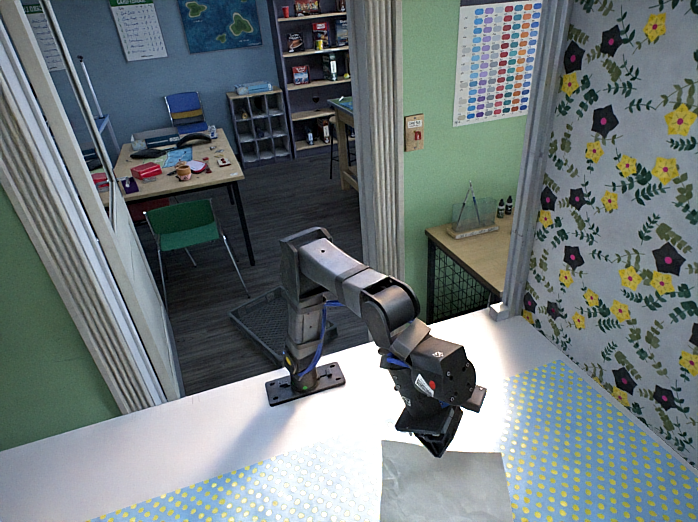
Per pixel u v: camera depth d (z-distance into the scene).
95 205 1.415
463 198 1.704
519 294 1.177
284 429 0.957
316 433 0.941
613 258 0.873
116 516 0.819
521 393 0.986
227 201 4.543
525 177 1.018
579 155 0.893
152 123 5.153
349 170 4.405
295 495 0.826
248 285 3.136
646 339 0.843
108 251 1.497
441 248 1.630
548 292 1.085
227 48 5.029
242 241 3.735
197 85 5.121
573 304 1.011
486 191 1.726
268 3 4.878
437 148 1.558
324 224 3.887
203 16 4.805
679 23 0.656
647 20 0.700
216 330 2.725
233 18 4.909
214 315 2.861
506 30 1.432
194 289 3.149
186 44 4.890
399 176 1.530
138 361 1.594
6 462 0.943
